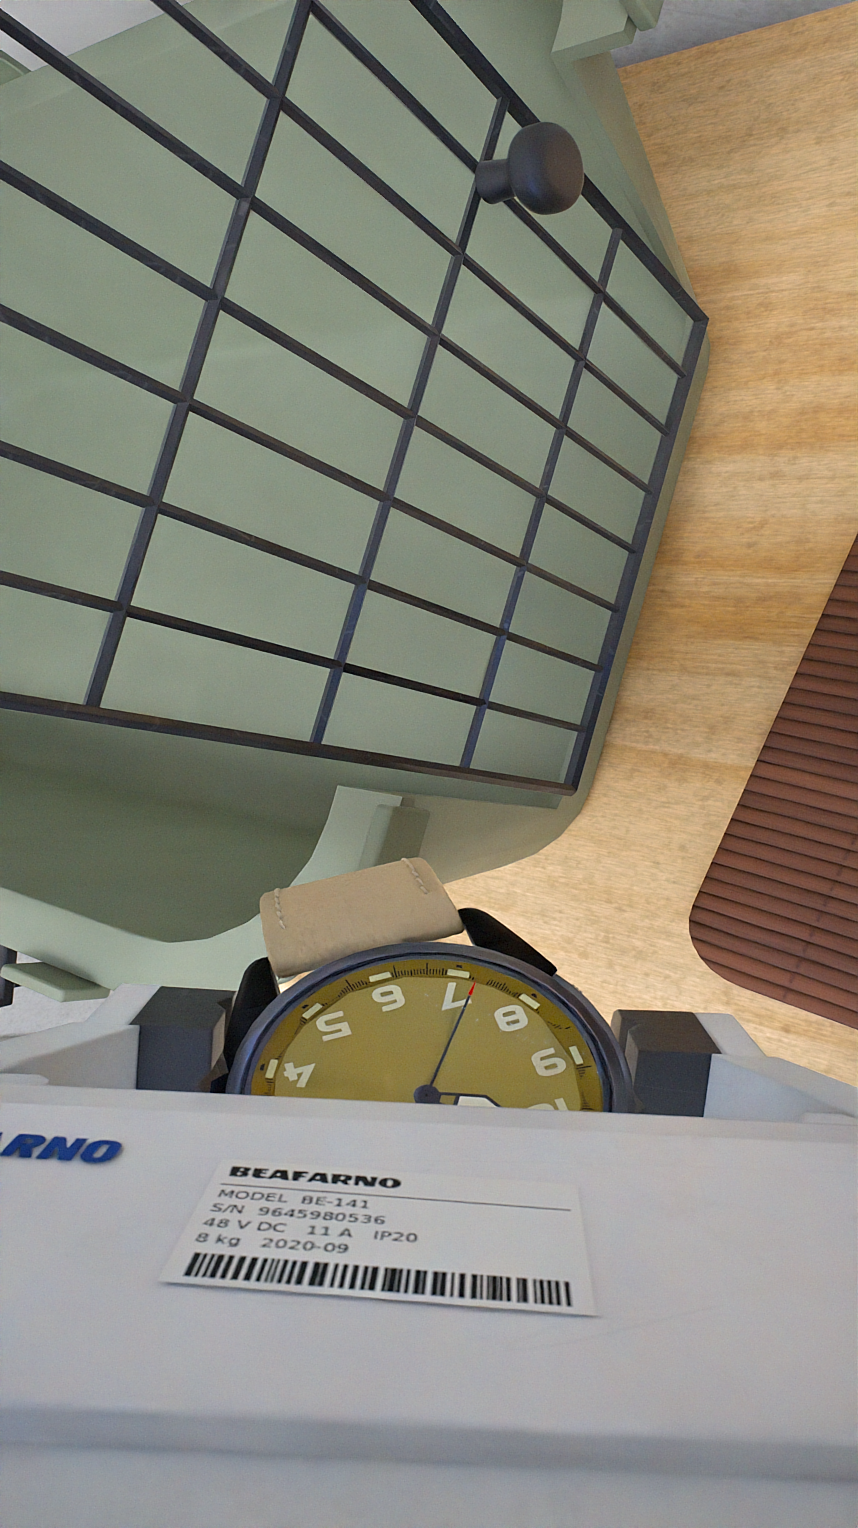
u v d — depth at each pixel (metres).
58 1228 0.065
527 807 0.291
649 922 0.319
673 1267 0.065
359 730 0.393
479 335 0.399
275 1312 0.058
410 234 0.360
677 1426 0.051
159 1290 0.060
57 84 0.331
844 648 0.299
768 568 0.320
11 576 0.155
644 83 0.385
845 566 0.304
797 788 0.299
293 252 0.388
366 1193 0.071
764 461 0.328
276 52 0.290
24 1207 0.067
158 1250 0.064
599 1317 0.059
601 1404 0.053
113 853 0.317
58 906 0.250
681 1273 0.064
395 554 0.401
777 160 0.347
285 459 0.446
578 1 0.215
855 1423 0.052
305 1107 0.084
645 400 0.352
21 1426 0.051
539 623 0.358
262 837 0.368
